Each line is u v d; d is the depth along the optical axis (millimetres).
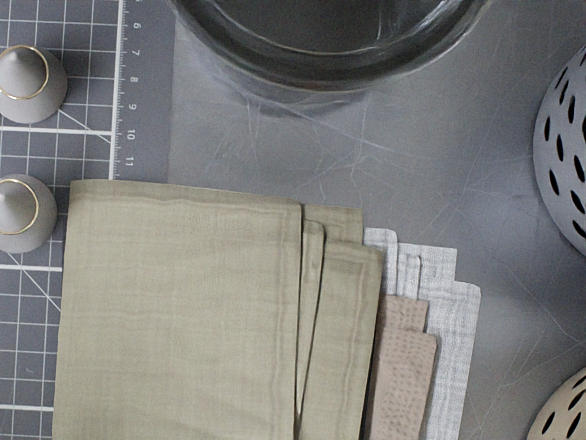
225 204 535
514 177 544
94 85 543
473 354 540
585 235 526
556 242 542
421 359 533
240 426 519
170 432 518
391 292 536
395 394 532
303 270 528
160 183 541
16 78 506
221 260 526
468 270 542
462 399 536
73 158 542
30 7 545
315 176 544
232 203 536
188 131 545
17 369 536
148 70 544
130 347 523
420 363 533
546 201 535
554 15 548
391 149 545
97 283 527
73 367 525
